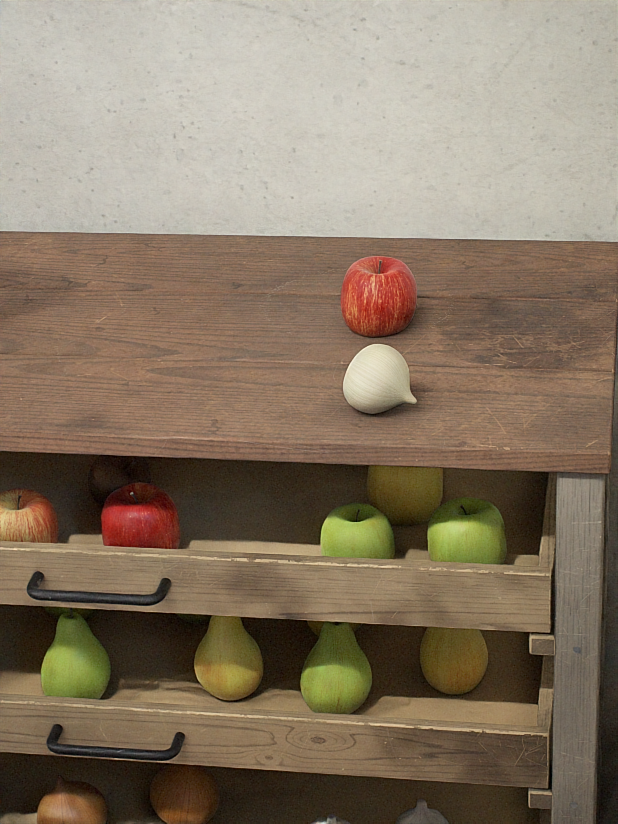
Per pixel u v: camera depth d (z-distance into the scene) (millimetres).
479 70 1941
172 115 2020
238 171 2036
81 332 1821
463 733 1710
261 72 1982
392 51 1948
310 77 1975
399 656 1913
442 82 1953
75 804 1900
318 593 1669
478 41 1928
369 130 1990
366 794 1984
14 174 2082
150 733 1771
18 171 2080
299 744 1747
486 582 1635
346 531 1694
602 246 1960
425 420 1613
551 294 1850
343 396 1663
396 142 1991
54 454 1984
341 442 1584
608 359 1708
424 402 1644
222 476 1921
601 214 1988
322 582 1663
